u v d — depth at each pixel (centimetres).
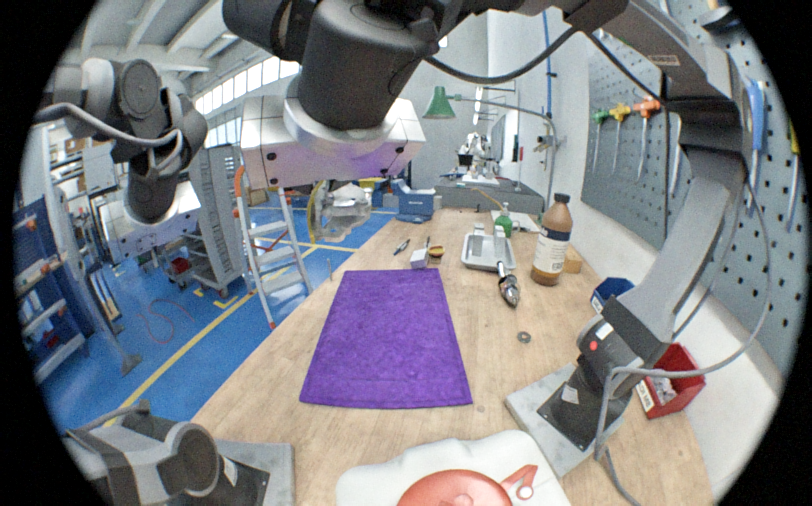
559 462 16.1
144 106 7.5
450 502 6.1
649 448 12.7
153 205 12.3
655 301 13.7
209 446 9.4
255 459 16.1
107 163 191.3
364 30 6.1
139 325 118.8
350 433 23.3
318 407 26.4
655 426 15.2
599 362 16.9
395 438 23.1
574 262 58.9
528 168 164.6
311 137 10.4
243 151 9.8
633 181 41.9
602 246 60.4
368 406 27.2
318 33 6.0
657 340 11.8
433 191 103.9
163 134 11.0
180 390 84.2
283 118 11.1
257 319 163.0
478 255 70.7
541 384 27.6
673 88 8.3
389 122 12.4
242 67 658.1
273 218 438.9
